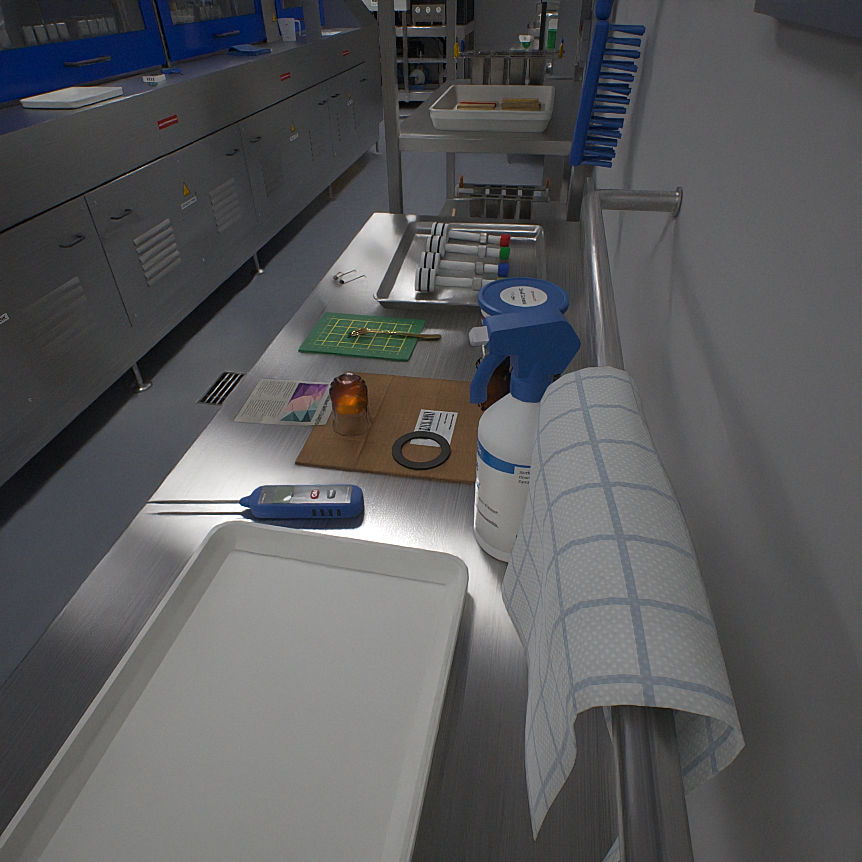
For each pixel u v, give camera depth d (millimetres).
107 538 1834
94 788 435
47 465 2112
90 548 1803
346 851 402
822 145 241
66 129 1910
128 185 2219
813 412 226
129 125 2193
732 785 266
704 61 448
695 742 167
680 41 544
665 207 484
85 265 2047
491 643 527
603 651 157
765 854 229
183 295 2670
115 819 419
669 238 508
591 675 154
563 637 172
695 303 406
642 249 636
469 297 1079
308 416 799
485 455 534
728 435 316
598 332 302
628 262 725
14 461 1862
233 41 3379
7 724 476
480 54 1969
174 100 2439
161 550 618
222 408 818
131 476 2059
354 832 410
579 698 155
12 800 432
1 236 1717
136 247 2297
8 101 2044
